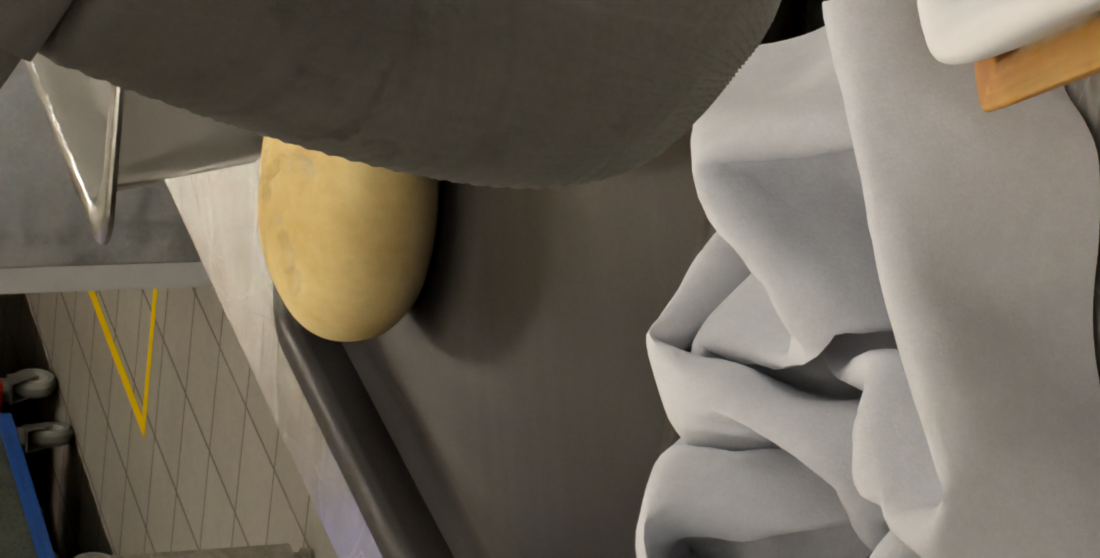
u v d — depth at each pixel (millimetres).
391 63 123
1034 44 438
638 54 128
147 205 2116
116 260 2118
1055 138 489
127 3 118
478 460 796
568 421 729
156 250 2127
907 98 492
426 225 819
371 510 831
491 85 126
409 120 126
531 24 124
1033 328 491
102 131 1026
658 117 132
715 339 551
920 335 482
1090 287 493
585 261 718
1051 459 480
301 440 981
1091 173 487
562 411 733
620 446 696
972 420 477
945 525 477
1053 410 486
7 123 2063
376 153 128
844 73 497
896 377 512
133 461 5579
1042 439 481
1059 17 409
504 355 776
